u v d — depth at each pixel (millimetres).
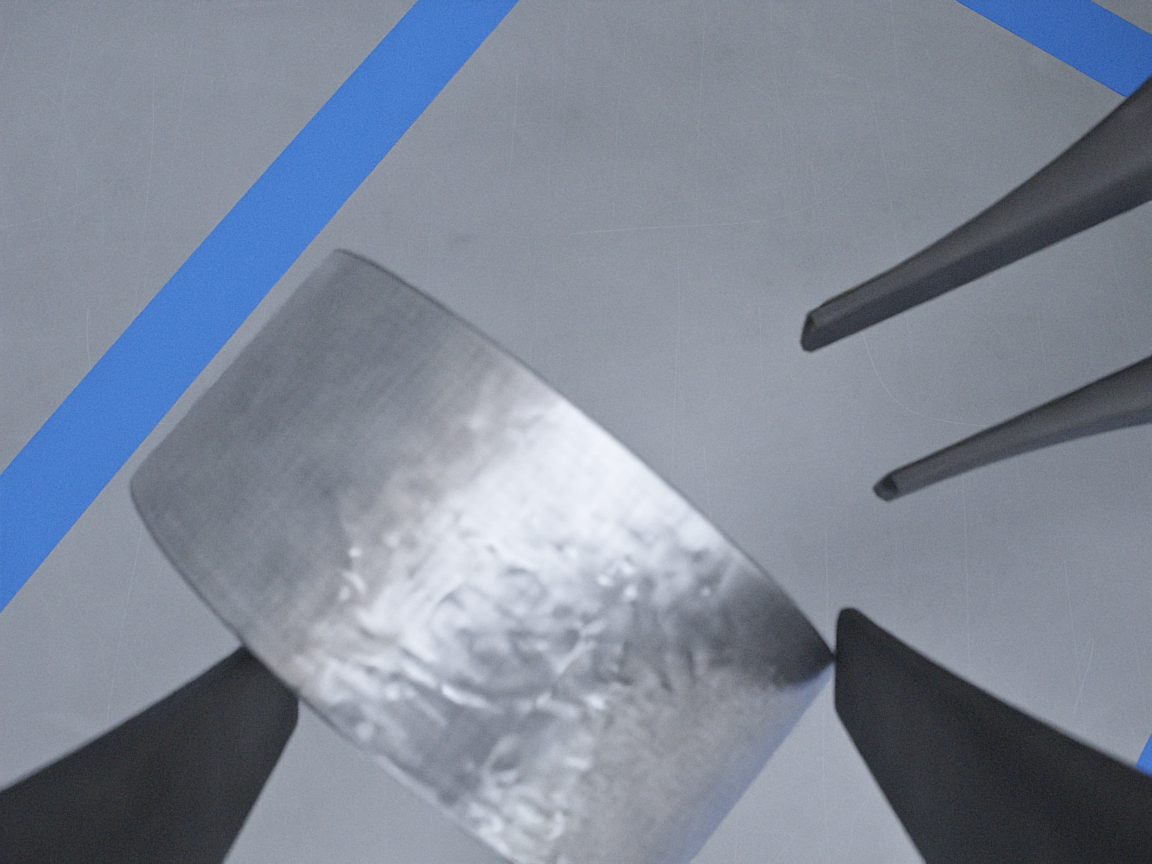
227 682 115
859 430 398
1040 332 409
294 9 458
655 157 434
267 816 358
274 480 124
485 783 115
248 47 452
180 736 100
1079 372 404
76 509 391
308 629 115
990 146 435
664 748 124
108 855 83
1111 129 152
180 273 420
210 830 106
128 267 421
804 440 397
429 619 115
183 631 377
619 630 119
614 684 119
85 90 447
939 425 398
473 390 121
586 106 442
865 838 354
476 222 426
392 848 355
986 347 408
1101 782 80
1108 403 147
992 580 380
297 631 116
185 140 439
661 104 442
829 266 418
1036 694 368
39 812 79
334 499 120
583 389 404
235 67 449
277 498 122
